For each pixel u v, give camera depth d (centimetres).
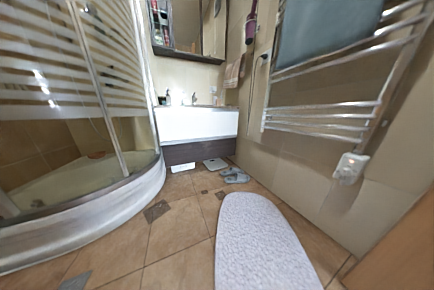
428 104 27.3
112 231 55.3
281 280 37.6
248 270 40.5
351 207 43.3
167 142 81.7
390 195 34.3
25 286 36.2
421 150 28.8
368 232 39.6
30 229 38.1
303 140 58.1
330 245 47.7
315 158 53.7
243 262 42.9
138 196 68.5
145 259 44.4
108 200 52.4
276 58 58.2
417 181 29.8
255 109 89.6
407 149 30.7
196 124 87.4
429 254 21.7
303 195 61.3
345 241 46.0
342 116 37.6
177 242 50.7
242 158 116.9
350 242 44.5
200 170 118.2
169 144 84.2
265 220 60.4
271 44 67.9
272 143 77.9
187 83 113.6
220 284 36.9
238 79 101.0
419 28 24.2
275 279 37.9
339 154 45.1
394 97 28.6
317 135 45.5
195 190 87.0
